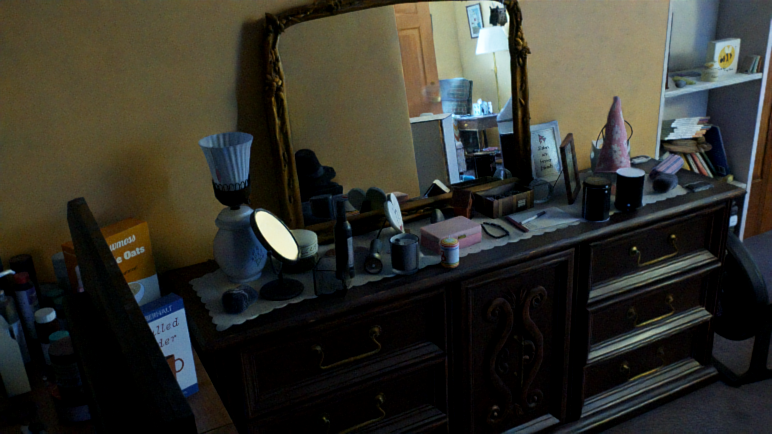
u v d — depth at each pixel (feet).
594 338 7.919
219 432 4.728
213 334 5.830
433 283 6.526
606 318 7.904
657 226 7.715
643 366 8.543
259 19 6.667
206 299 6.371
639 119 9.277
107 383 3.261
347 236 6.411
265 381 6.200
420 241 7.261
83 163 6.368
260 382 6.180
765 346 8.869
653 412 8.640
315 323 6.170
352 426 6.802
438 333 6.833
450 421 7.335
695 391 8.966
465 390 7.217
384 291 6.354
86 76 6.155
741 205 10.851
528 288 7.255
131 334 2.800
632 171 7.666
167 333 4.861
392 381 6.802
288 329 5.983
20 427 4.884
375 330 6.534
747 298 8.887
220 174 6.209
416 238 6.638
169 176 6.751
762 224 12.786
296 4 6.779
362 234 7.496
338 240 6.421
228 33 6.580
